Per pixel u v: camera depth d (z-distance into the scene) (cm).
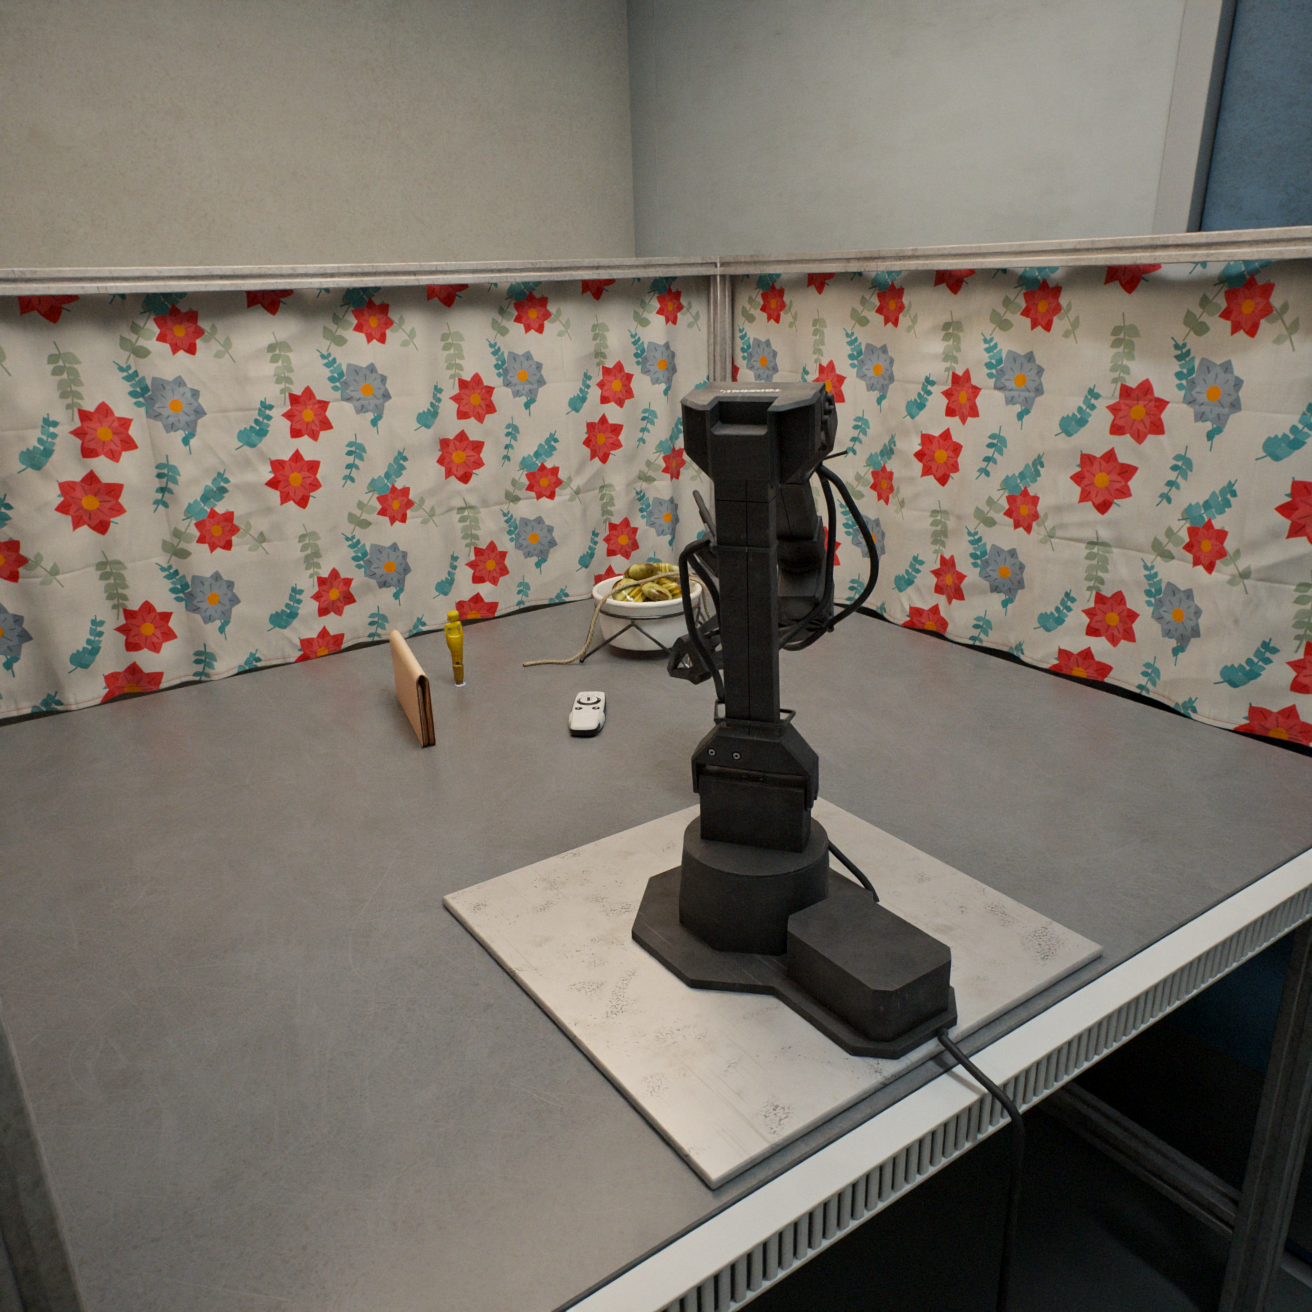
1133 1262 158.0
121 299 138.2
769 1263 65.9
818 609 96.5
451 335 164.4
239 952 93.1
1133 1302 152.1
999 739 129.3
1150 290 127.6
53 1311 43.0
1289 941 147.2
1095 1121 153.9
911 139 164.0
